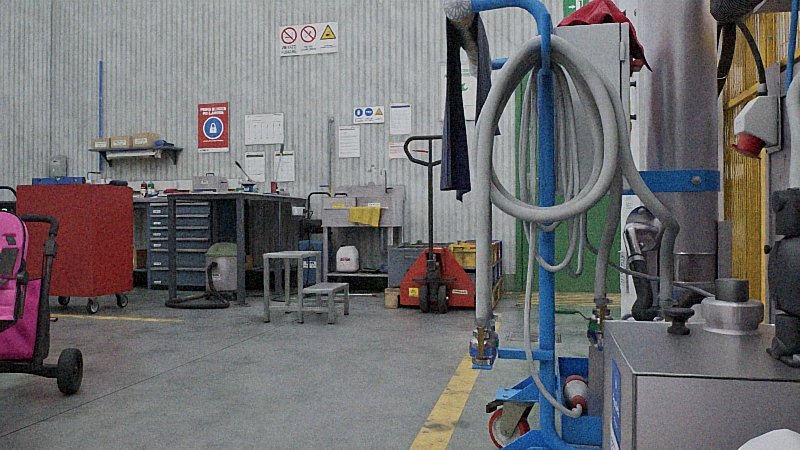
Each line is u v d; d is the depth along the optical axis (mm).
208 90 6219
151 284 5727
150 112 6379
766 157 1806
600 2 1242
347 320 3949
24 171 6341
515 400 1608
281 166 6023
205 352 2986
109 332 3522
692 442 496
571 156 1119
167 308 4508
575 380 1404
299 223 5898
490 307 1104
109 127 6498
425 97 5685
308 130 5967
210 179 5774
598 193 986
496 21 5534
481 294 1039
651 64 1456
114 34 6489
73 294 4201
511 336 3386
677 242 1408
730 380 489
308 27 5952
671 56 1412
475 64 1559
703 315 700
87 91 6567
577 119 1175
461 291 4325
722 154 2229
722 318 673
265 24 6063
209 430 1864
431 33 5676
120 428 1877
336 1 5887
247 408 2087
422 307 4218
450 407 2092
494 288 4489
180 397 2216
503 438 1682
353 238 5861
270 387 2354
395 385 2379
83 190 4177
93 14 6552
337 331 3555
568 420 1171
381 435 1821
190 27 6263
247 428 1884
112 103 6496
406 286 4419
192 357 2875
